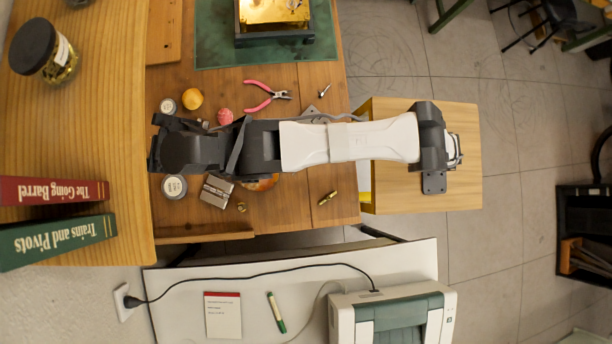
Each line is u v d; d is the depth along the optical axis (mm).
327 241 1739
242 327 952
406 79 1831
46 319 417
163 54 786
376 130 437
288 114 834
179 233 790
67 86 361
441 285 948
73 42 364
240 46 806
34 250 193
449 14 1602
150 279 924
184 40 809
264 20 730
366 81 1801
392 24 1839
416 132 431
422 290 925
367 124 441
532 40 1984
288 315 970
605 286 1428
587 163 2011
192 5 815
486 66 1910
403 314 852
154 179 787
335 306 866
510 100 1924
